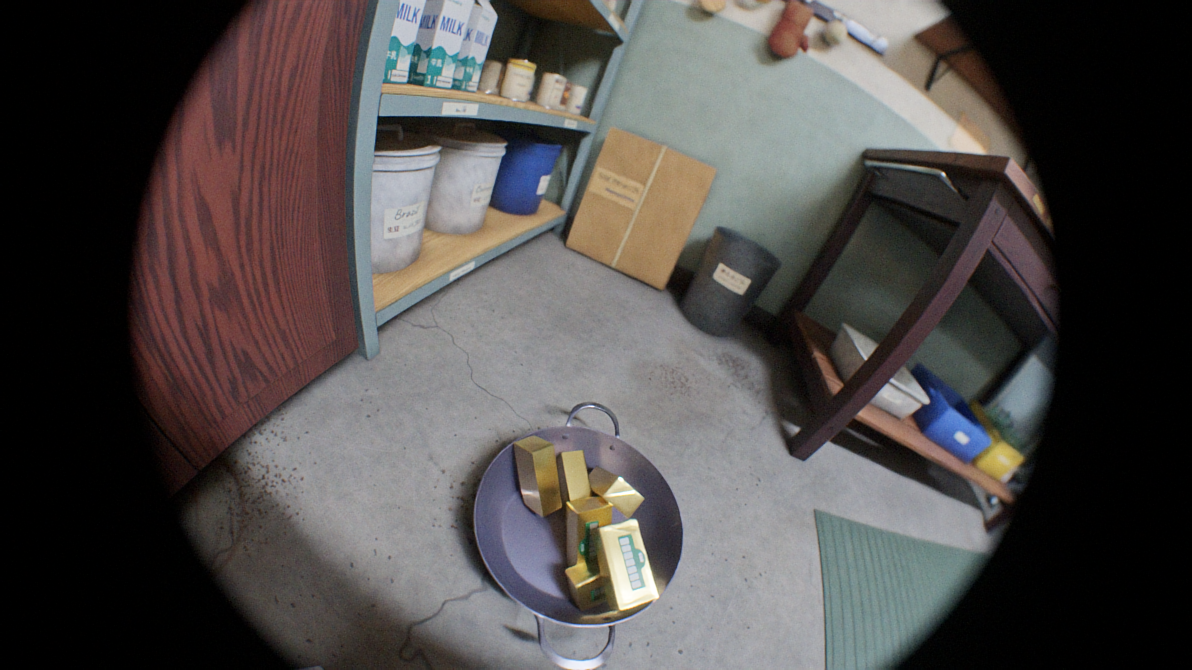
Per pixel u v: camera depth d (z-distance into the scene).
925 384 0.792
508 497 0.476
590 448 0.561
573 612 0.338
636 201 1.207
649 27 0.948
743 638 0.356
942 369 1.092
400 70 0.403
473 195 0.834
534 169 1.053
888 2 0.569
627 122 1.158
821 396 0.768
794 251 1.172
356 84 0.305
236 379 0.277
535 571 0.394
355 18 0.227
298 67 0.204
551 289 1.047
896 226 0.960
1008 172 0.274
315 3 0.171
